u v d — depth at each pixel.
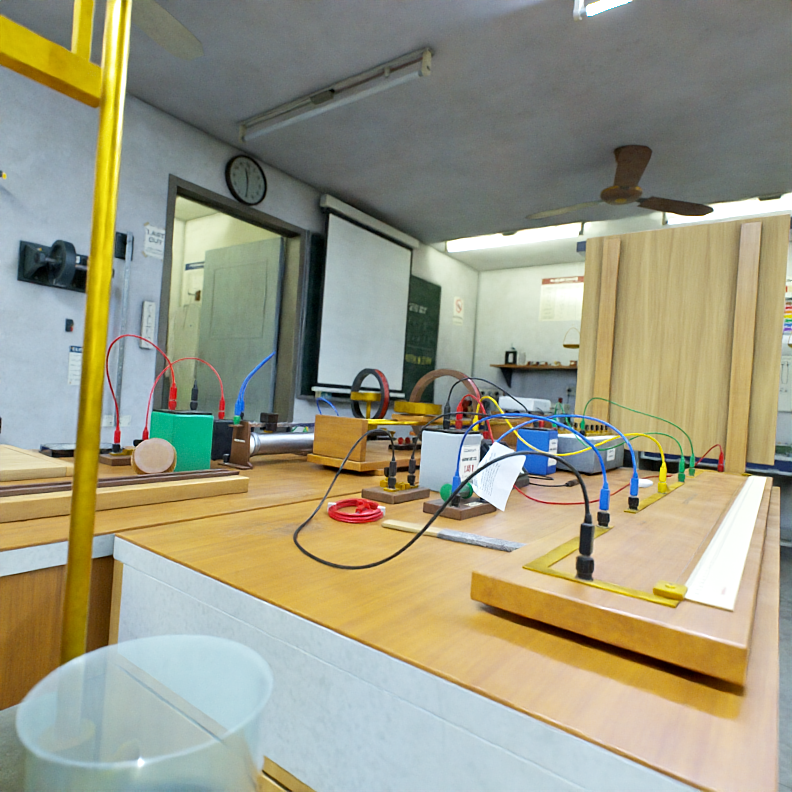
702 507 0.729
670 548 0.489
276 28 2.132
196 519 0.601
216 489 0.719
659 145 2.842
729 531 0.572
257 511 0.649
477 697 0.281
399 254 4.412
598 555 0.448
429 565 0.485
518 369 5.517
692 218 3.620
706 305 1.405
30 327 2.406
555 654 0.326
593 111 2.564
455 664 0.305
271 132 2.999
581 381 1.592
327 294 3.749
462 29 2.063
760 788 0.220
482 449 0.958
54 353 2.490
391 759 0.312
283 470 0.993
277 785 0.369
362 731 0.326
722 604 0.343
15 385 2.371
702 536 0.549
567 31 2.034
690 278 1.431
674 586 0.358
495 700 0.275
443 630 0.349
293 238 3.737
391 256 4.325
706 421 1.394
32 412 2.430
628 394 1.511
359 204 4.035
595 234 4.342
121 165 2.691
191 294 4.533
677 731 0.255
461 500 0.741
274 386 3.951
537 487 1.003
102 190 0.285
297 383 3.734
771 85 2.272
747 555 0.478
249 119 2.860
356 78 2.424
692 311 1.424
